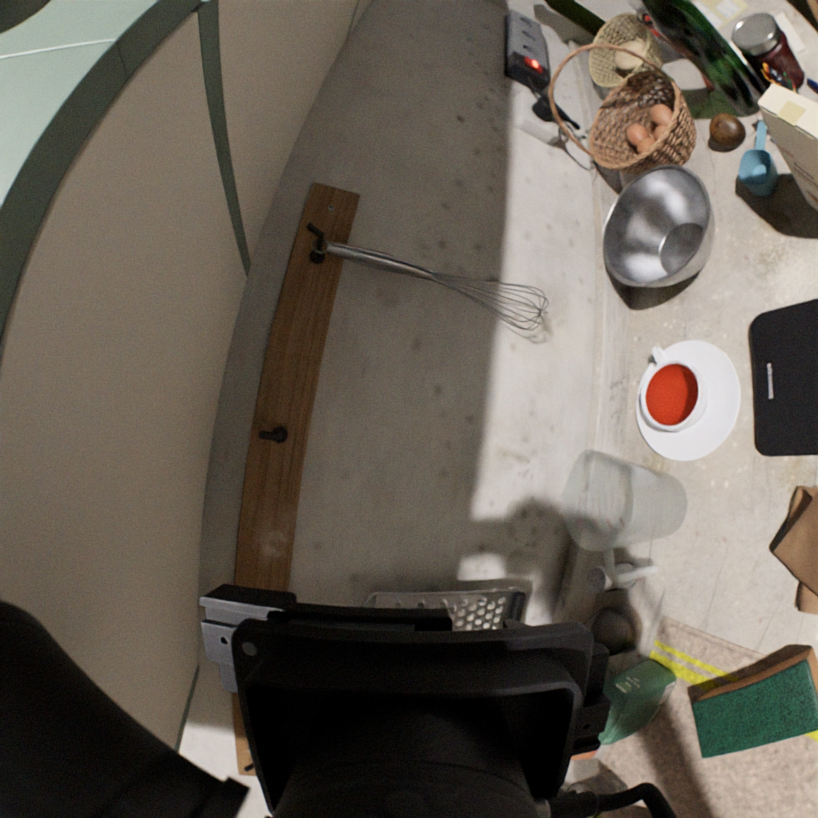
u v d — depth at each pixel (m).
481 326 0.451
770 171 0.232
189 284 0.186
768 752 0.134
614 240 0.470
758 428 0.284
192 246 0.173
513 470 0.461
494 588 0.448
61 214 0.061
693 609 0.320
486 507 0.446
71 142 0.052
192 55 0.082
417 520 0.415
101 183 0.073
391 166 0.419
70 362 0.086
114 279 0.103
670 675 0.298
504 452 0.457
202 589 0.332
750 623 0.241
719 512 0.326
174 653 0.222
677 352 0.409
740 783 0.137
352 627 0.097
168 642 0.209
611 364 0.489
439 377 0.430
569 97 0.558
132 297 0.121
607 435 0.482
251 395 0.360
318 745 0.055
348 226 0.380
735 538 0.296
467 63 0.474
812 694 0.115
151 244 0.124
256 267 0.363
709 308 0.374
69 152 0.054
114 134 0.068
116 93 0.059
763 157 0.244
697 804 0.164
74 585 0.091
